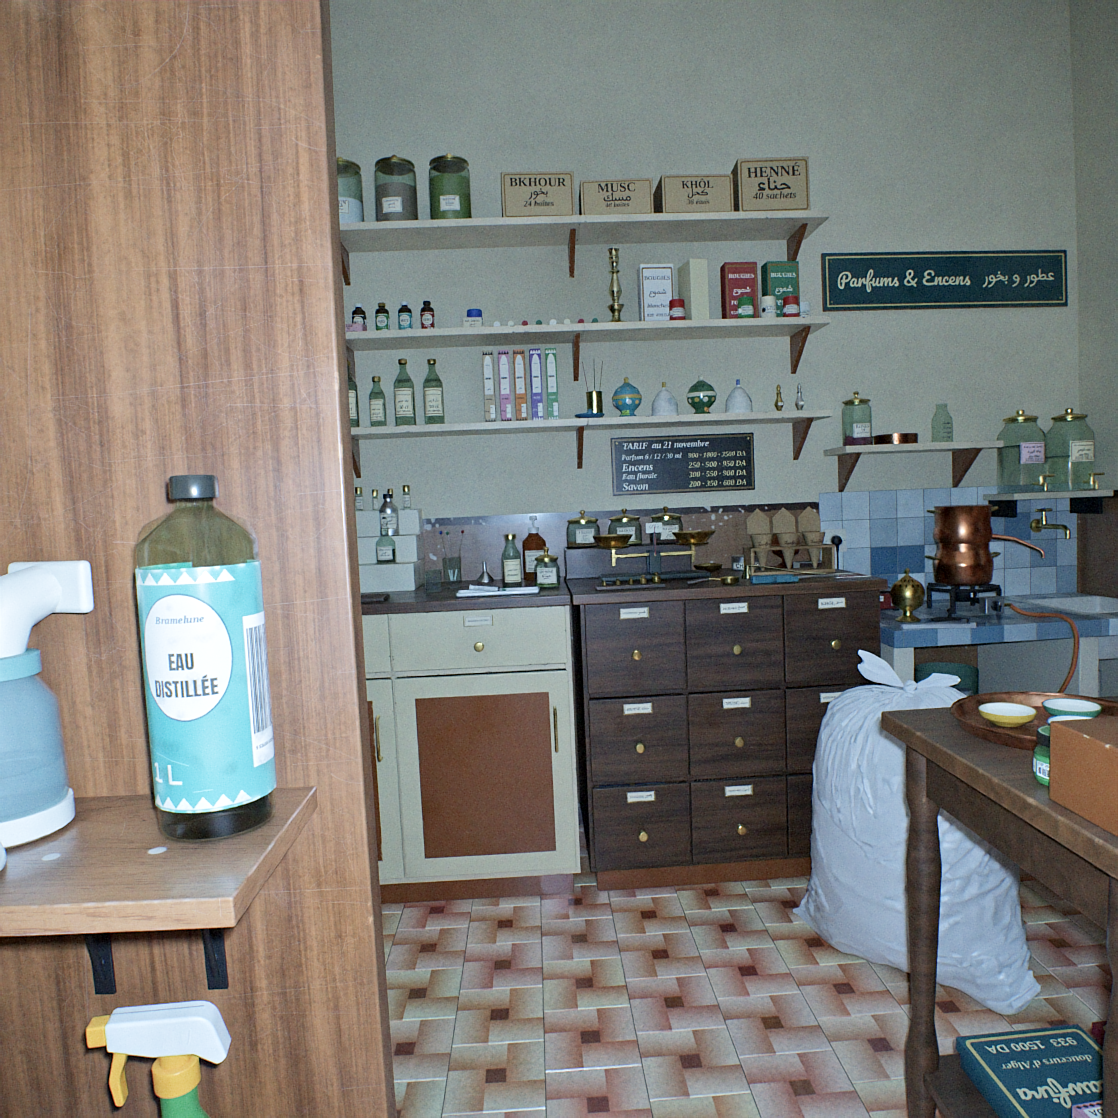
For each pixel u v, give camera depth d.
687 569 2.670
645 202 2.520
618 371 2.757
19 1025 0.689
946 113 2.750
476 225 2.482
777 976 1.894
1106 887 0.818
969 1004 1.745
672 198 2.525
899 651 2.291
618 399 2.618
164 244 0.652
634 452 2.762
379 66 2.653
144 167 0.647
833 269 2.750
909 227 2.770
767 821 2.308
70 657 0.670
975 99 2.752
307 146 0.652
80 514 0.663
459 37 2.659
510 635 2.238
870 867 1.810
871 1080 1.534
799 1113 1.459
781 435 2.798
